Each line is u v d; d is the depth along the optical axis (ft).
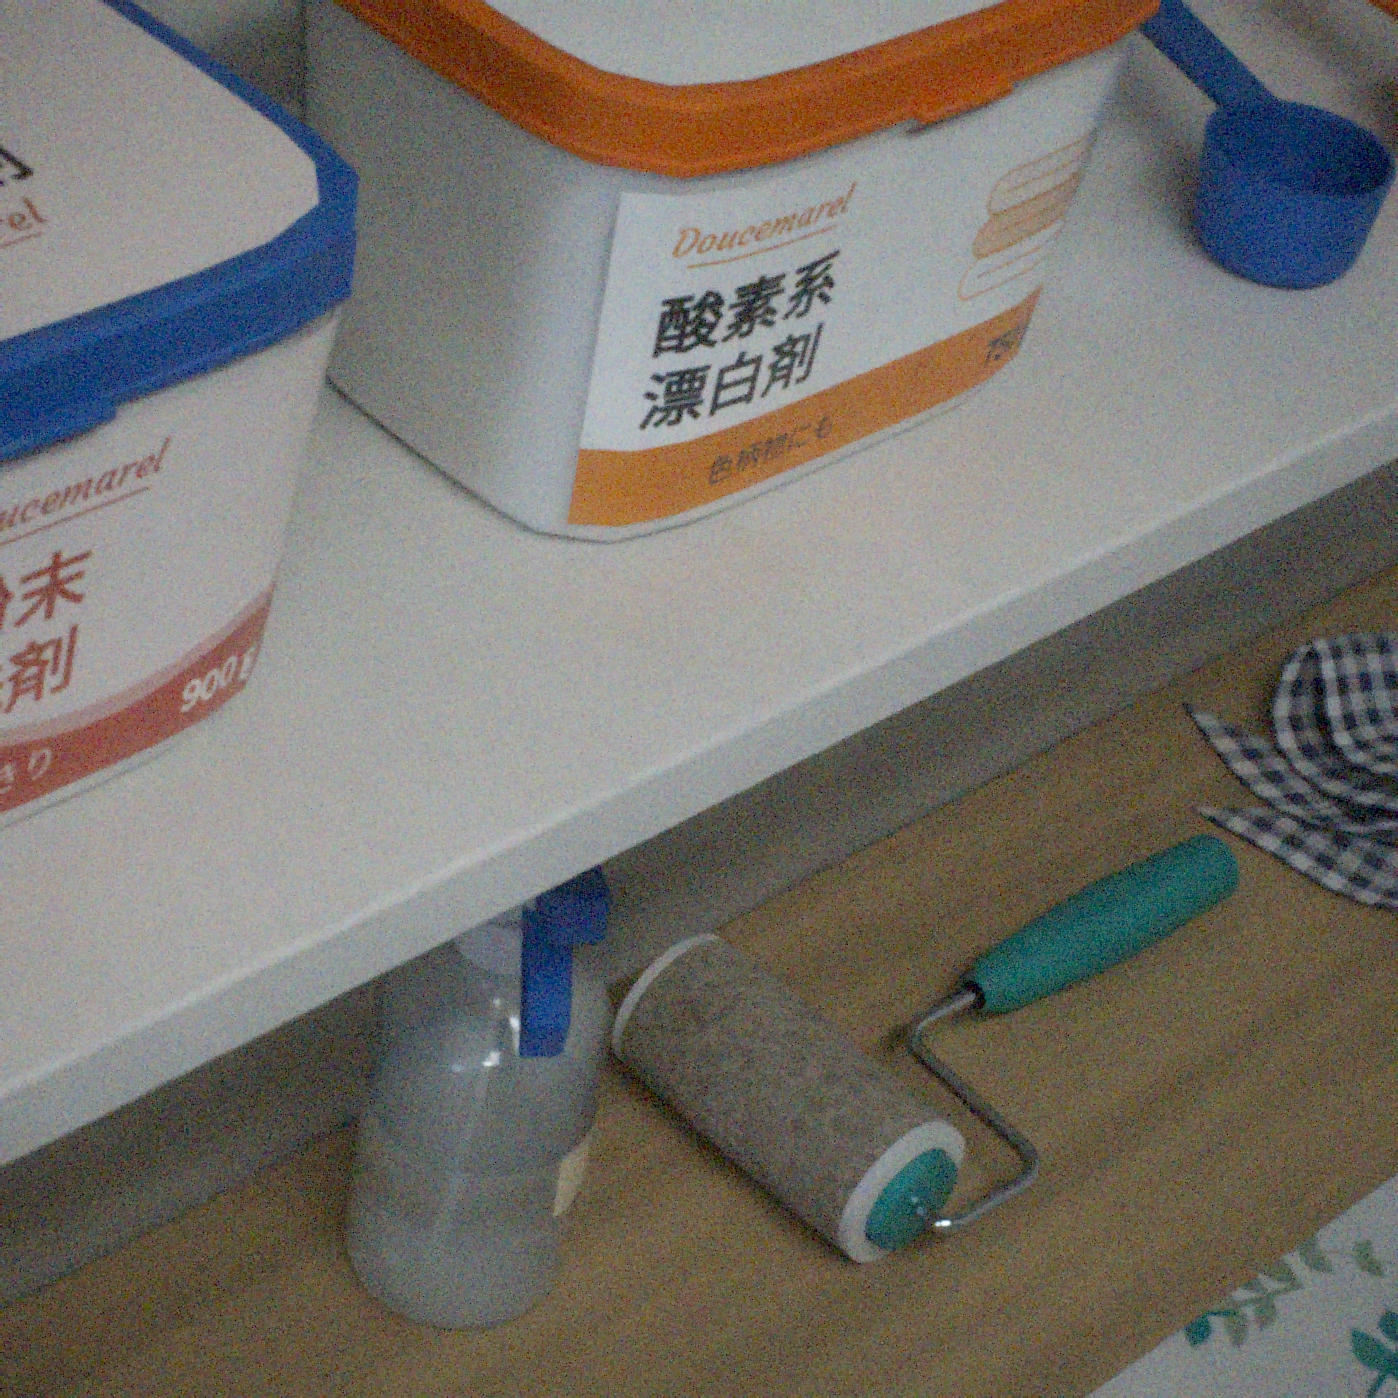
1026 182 2.245
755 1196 3.487
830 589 2.208
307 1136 3.456
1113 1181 3.579
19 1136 1.801
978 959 3.689
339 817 1.971
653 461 2.158
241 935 1.885
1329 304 2.575
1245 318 2.541
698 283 2.068
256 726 2.020
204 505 1.854
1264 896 3.965
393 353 2.212
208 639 1.936
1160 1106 3.675
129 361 1.733
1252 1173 3.619
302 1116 3.429
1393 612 4.434
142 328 1.726
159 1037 1.841
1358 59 2.891
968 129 2.154
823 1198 3.372
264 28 2.571
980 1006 3.700
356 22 2.096
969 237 2.237
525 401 2.138
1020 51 2.136
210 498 1.854
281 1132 3.418
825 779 3.796
